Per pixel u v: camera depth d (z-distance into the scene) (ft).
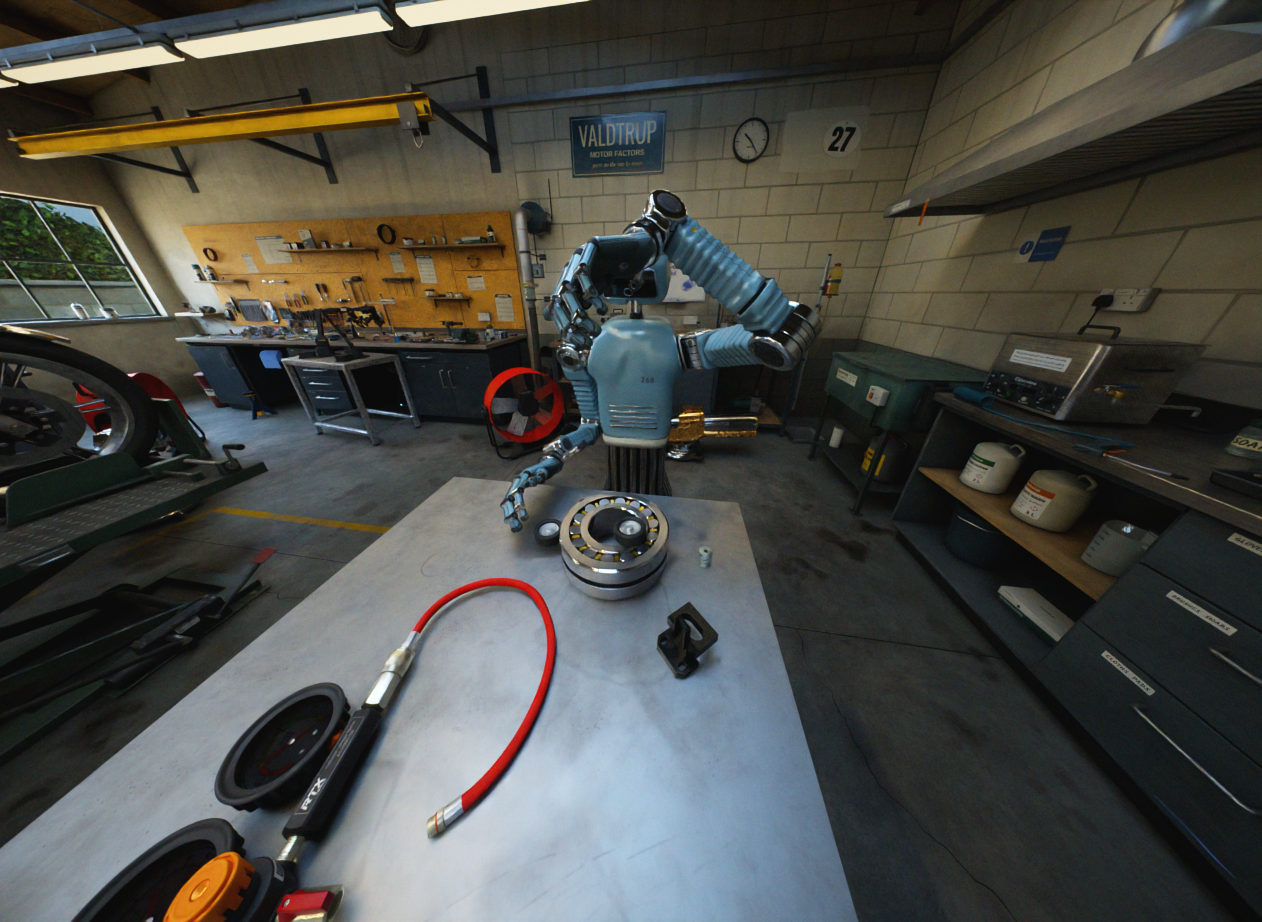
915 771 2.979
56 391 11.140
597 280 1.383
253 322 13.557
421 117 6.861
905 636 4.148
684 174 9.122
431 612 1.553
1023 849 2.560
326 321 12.959
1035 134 3.907
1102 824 2.678
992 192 5.171
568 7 8.053
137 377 8.543
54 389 11.102
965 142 6.715
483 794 1.037
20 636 4.193
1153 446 3.071
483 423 10.910
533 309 10.043
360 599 1.703
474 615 1.615
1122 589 2.778
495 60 8.720
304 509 6.651
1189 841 2.394
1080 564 3.334
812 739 3.195
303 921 0.781
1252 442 2.795
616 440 3.096
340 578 1.829
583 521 1.940
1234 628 2.227
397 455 8.865
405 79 9.222
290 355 10.759
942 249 7.126
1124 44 4.324
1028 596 4.047
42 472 3.701
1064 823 2.684
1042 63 5.319
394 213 10.852
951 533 4.971
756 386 10.287
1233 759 2.201
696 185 9.185
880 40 7.454
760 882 0.880
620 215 9.810
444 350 9.814
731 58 7.977
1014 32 5.815
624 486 3.338
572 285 1.151
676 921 0.826
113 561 5.370
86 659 3.925
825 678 3.700
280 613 4.482
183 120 7.616
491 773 1.051
